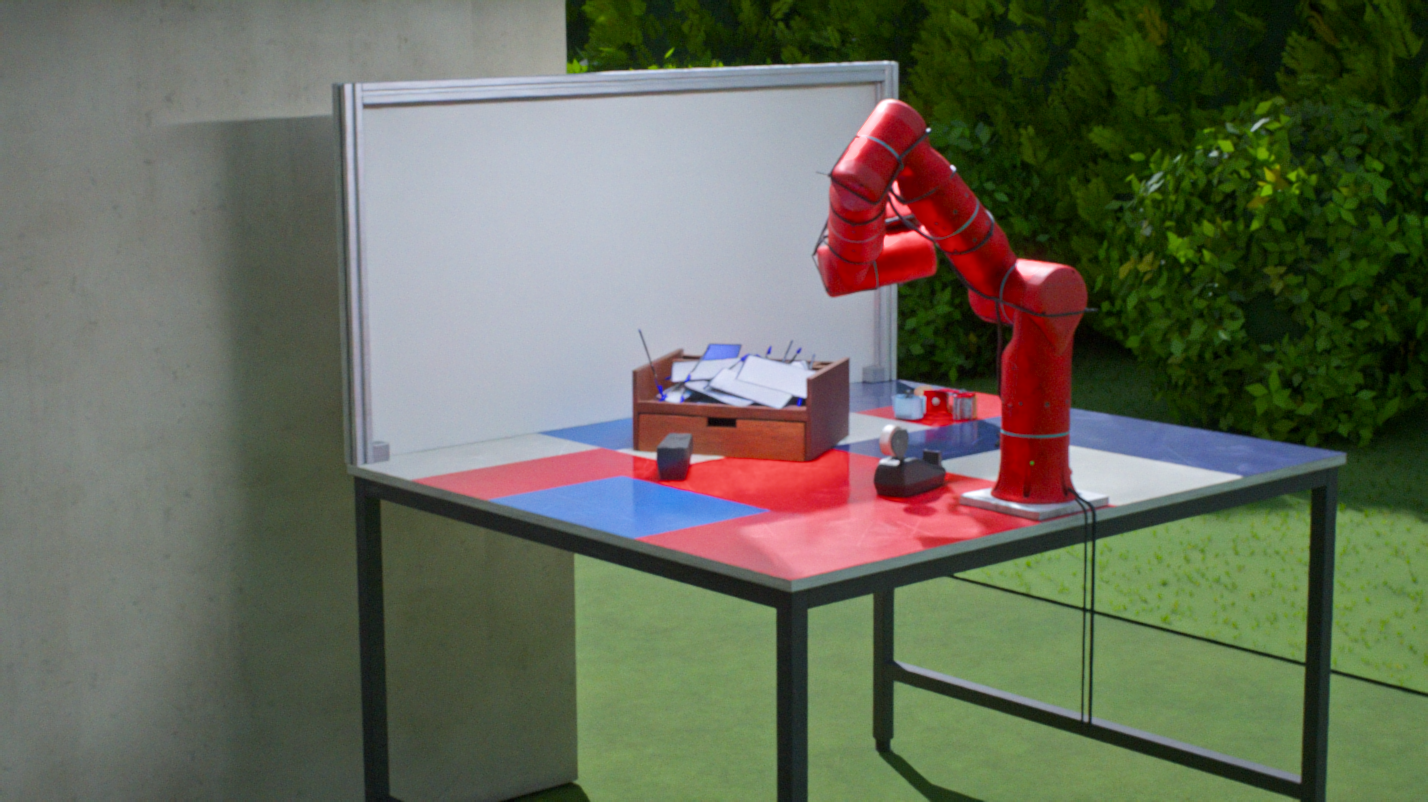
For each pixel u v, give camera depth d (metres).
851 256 4.365
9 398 4.623
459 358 4.948
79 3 4.614
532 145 5.003
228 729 5.032
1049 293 4.221
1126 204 10.046
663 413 4.861
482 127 4.914
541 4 5.318
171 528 4.885
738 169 5.390
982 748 5.905
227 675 5.014
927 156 4.166
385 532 5.226
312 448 5.078
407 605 5.288
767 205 5.462
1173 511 4.484
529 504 4.402
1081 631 6.961
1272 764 5.768
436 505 4.589
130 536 4.827
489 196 4.947
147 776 4.921
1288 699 6.288
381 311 4.807
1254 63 11.059
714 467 4.727
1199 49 10.944
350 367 4.742
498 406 5.029
